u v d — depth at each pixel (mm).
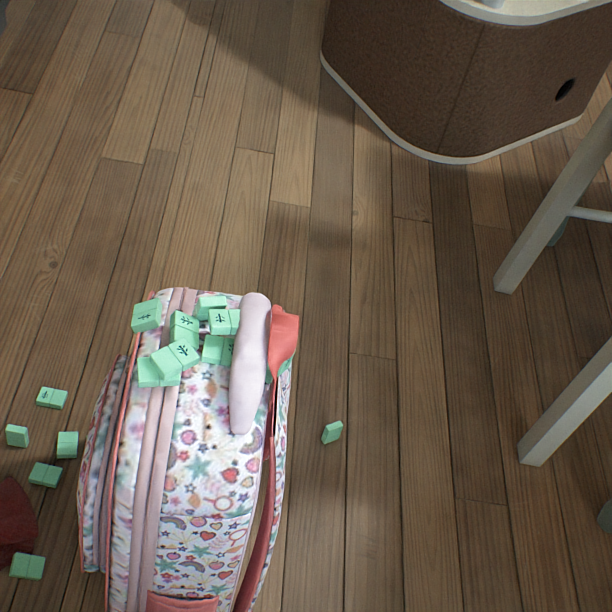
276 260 1474
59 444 1141
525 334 1464
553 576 1161
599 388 1123
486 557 1160
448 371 1374
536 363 1423
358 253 1525
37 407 1188
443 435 1285
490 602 1118
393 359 1371
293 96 1821
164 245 1447
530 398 1368
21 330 1271
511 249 1485
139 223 1472
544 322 1493
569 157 1857
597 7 1638
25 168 1511
